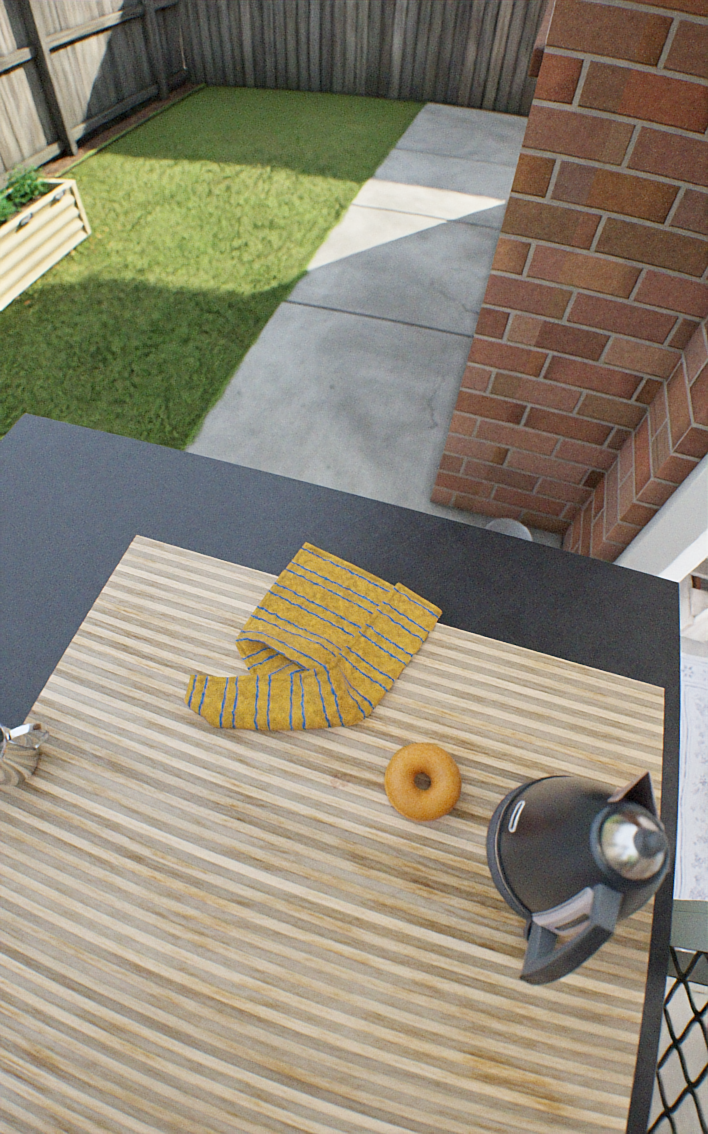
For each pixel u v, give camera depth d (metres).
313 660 0.701
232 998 0.525
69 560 0.819
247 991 0.529
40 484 0.902
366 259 2.748
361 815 0.627
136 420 2.092
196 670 0.723
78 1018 0.508
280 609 0.770
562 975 0.444
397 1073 0.488
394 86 4.345
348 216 3.027
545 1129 0.457
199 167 3.521
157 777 0.648
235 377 2.216
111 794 0.636
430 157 3.583
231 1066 0.490
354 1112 0.469
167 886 0.583
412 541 0.841
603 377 1.253
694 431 1.012
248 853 0.604
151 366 2.292
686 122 0.777
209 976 0.536
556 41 0.745
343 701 0.662
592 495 1.571
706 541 1.247
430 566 0.817
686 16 0.654
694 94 0.738
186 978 0.534
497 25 3.716
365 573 0.805
